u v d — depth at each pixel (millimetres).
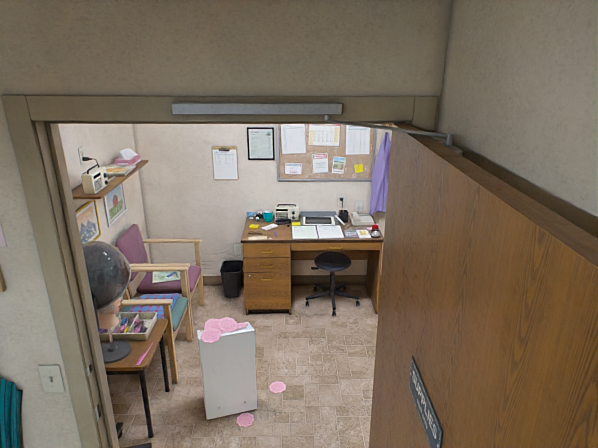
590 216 639
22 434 1678
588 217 643
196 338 3777
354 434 2839
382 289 1436
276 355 3567
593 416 438
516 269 581
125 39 1197
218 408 2935
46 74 1226
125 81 1235
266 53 1216
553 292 500
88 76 1229
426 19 1193
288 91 1252
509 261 599
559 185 711
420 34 1206
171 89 1245
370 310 4185
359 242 3835
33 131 1269
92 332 1588
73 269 1481
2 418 1604
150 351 2711
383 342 1427
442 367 869
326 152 4152
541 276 524
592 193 634
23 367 1570
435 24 1198
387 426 1378
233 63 1223
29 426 1665
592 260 443
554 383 501
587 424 447
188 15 1179
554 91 724
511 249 594
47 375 1578
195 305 4265
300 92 1254
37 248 1397
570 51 684
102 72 1226
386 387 1387
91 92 1244
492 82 943
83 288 1520
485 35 978
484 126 982
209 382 2846
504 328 615
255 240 3810
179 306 3413
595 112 628
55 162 1362
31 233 1391
